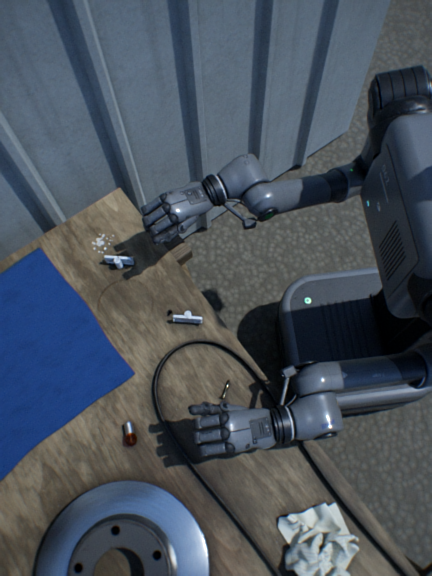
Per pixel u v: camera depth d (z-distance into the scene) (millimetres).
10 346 1082
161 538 905
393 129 846
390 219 887
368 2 1491
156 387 1037
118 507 946
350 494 975
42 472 995
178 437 1015
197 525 935
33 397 1045
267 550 944
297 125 1813
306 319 1605
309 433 897
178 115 1355
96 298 1118
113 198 1204
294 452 1003
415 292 813
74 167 1262
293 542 946
